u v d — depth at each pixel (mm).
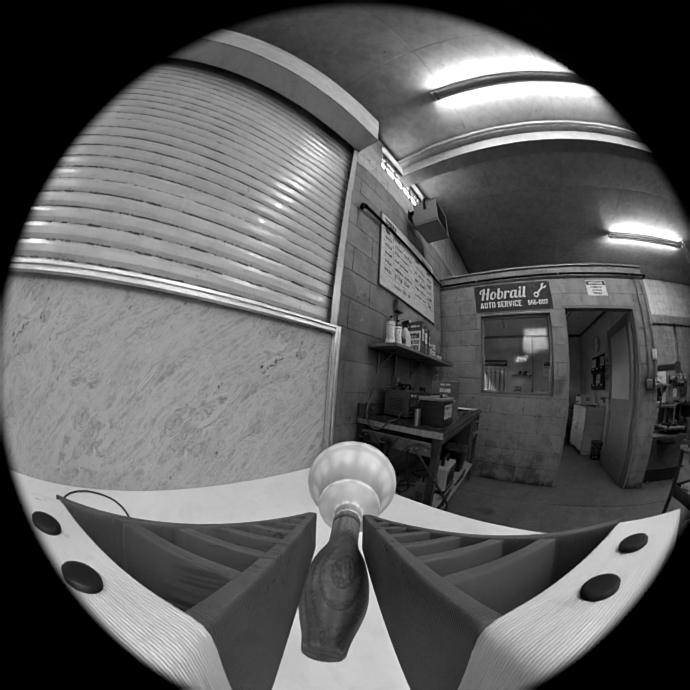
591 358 2588
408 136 1524
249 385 625
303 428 784
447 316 2617
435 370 2495
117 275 274
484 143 1246
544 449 1642
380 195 1602
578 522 780
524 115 648
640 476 630
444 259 2992
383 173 1661
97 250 261
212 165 524
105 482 237
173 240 501
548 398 1696
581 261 2610
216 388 542
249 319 619
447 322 2612
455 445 2376
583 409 2275
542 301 1778
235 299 554
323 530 418
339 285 1122
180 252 531
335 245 1156
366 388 1453
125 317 324
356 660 94
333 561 57
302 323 755
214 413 535
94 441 236
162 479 386
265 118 632
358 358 1385
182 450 449
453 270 3406
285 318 695
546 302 1744
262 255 807
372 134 1024
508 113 736
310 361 810
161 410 412
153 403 395
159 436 400
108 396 289
